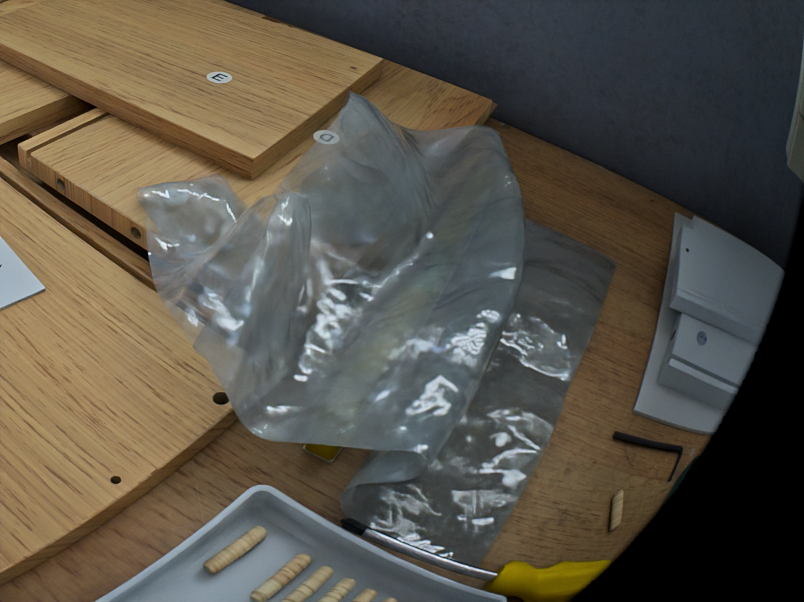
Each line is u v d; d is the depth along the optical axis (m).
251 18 0.584
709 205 0.358
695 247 0.290
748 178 0.311
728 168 0.335
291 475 0.244
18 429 0.251
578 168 0.450
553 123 0.488
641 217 0.379
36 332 0.307
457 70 0.553
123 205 0.372
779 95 0.264
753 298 0.209
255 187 0.388
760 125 0.293
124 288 0.338
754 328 0.178
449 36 0.550
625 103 0.425
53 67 0.493
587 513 0.170
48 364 0.288
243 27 0.565
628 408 0.225
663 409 0.206
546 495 0.196
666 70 0.384
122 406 0.267
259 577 0.191
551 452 0.221
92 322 0.315
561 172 0.447
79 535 0.211
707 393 0.183
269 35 0.550
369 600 0.165
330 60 0.508
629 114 0.424
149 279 0.345
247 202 0.375
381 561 0.180
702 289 0.252
